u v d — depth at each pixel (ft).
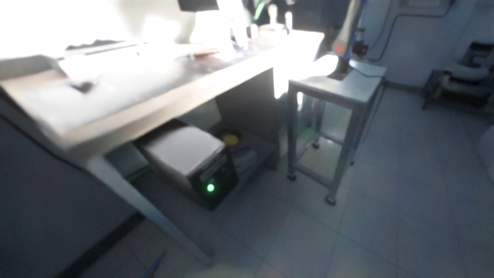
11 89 1.434
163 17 2.534
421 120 5.873
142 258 2.716
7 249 1.899
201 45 2.754
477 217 3.292
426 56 6.703
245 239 2.946
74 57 1.595
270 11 3.675
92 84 1.463
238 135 3.516
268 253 2.790
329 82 2.254
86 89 1.430
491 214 3.342
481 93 6.498
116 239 2.861
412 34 6.549
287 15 3.154
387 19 6.672
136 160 2.789
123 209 2.836
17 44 1.595
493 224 3.194
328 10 7.498
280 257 2.750
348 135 2.225
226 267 2.640
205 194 2.105
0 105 1.610
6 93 1.619
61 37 1.798
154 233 3.002
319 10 7.478
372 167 4.226
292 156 3.277
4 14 1.501
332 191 3.096
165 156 1.998
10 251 1.921
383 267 2.665
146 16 2.358
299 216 3.265
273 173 4.046
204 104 3.634
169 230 1.713
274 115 3.135
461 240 2.976
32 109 1.195
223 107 3.850
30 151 1.839
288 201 3.500
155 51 2.433
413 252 2.827
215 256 2.749
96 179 2.406
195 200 2.388
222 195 2.425
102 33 2.045
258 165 3.110
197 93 1.462
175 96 1.373
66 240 2.317
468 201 3.550
